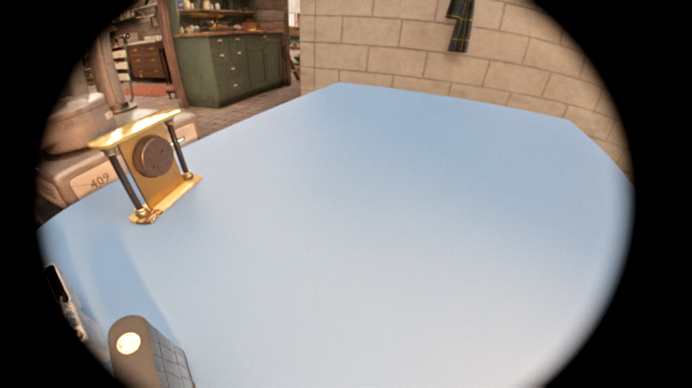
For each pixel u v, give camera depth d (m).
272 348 0.165
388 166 0.391
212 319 0.179
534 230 0.277
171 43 2.380
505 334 0.175
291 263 0.228
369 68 1.799
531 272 0.226
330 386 0.146
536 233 0.273
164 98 3.260
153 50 3.728
